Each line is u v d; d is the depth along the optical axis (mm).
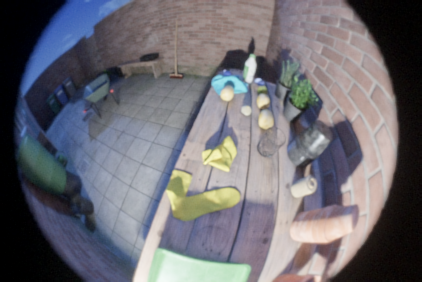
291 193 306
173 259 187
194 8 1315
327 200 235
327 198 240
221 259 195
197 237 241
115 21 1440
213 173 365
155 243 216
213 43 1858
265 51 1682
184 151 413
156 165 1208
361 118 140
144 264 158
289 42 730
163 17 1506
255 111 552
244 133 466
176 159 1264
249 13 1195
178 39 1909
